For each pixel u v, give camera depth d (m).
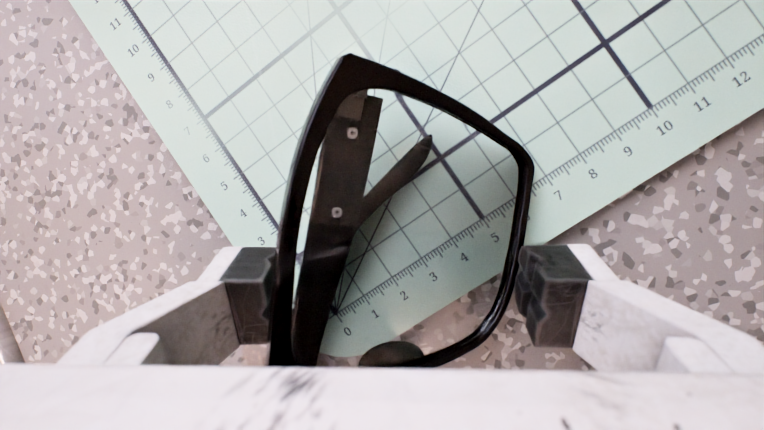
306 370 0.050
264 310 0.088
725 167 0.101
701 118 0.098
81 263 0.132
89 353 0.064
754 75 0.096
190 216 0.125
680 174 0.103
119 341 0.066
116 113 0.126
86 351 0.064
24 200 0.134
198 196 0.124
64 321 0.135
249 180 0.117
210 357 0.084
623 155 0.101
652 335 0.069
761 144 0.100
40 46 0.129
